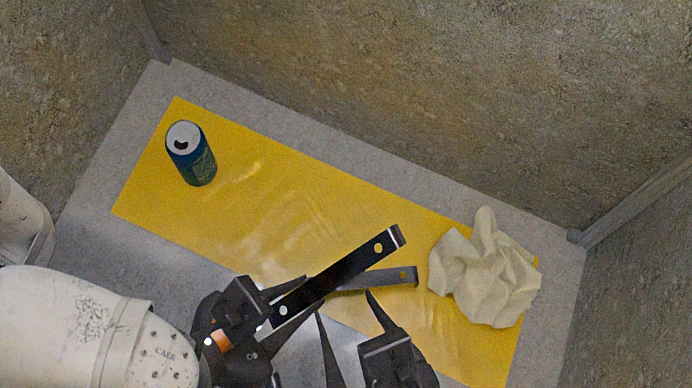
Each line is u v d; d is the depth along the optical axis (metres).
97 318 0.376
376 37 0.717
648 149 0.671
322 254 0.904
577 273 0.904
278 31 0.805
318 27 0.754
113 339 0.371
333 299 0.879
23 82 0.735
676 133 0.625
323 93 0.898
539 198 0.883
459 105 0.764
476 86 0.713
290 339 0.857
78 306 0.373
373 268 0.898
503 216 0.936
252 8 0.785
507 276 0.898
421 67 0.729
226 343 0.487
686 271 0.578
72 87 0.840
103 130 0.959
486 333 0.866
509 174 0.860
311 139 0.979
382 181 0.953
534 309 0.882
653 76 0.571
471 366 0.849
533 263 0.908
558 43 0.593
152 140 0.970
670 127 0.621
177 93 1.004
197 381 0.410
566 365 0.833
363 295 0.882
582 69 0.609
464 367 0.848
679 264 0.599
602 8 0.530
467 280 0.893
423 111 0.815
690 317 0.538
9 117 0.731
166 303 0.872
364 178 0.955
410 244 0.914
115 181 0.942
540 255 0.914
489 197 0.947
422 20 0.654
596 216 0.854
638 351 0.625
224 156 0.962
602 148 0.709
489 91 0.711
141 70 1.010
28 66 0.734
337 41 0.762
